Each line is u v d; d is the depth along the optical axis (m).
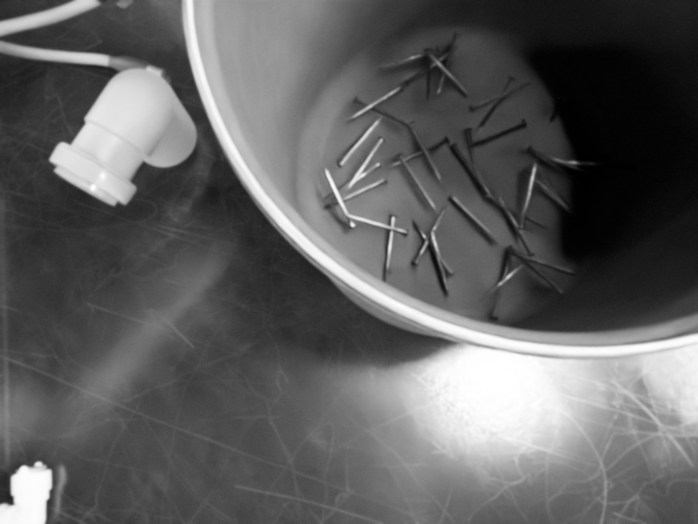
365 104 0.530
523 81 0.544
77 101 0.549
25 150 0.541
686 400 0.506
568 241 0.520
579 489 0.494
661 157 0.458
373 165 0.531
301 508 0.491
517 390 0.507
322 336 0.514
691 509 0.492
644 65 0.461
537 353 0.243
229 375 0.509
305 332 0.515
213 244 0.527
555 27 0.507
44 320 0.516
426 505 0.492
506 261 0.517
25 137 0.543
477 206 0.525
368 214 0.524
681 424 0.503
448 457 0.498
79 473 0.496
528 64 0.545
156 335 0.514
